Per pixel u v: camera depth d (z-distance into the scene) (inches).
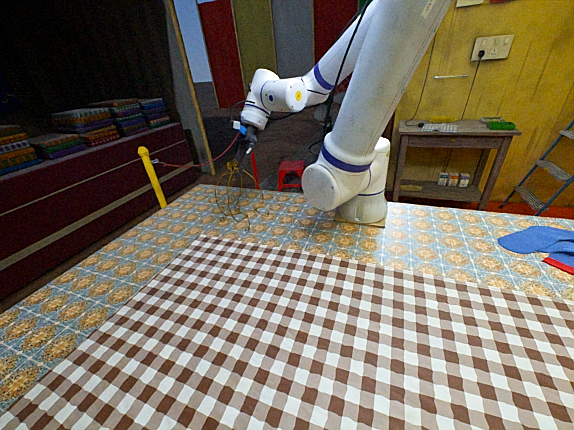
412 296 25.86
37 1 124.59
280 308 25.85
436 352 20.90
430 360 20.40
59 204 80.94
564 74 73.27
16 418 19.13
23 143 74.78
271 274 30.13
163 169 117.19
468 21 74.58
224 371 20.91
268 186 124.82
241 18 312.31
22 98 137.71
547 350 20.36
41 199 76.51
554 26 69.26
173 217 43.94
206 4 317.97
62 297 29.60
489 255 30.08
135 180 104.67
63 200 81.83
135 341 23.91
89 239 90.67
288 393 19.15
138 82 128.41
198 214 44.17
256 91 34.75
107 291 29.87
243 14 309.33
